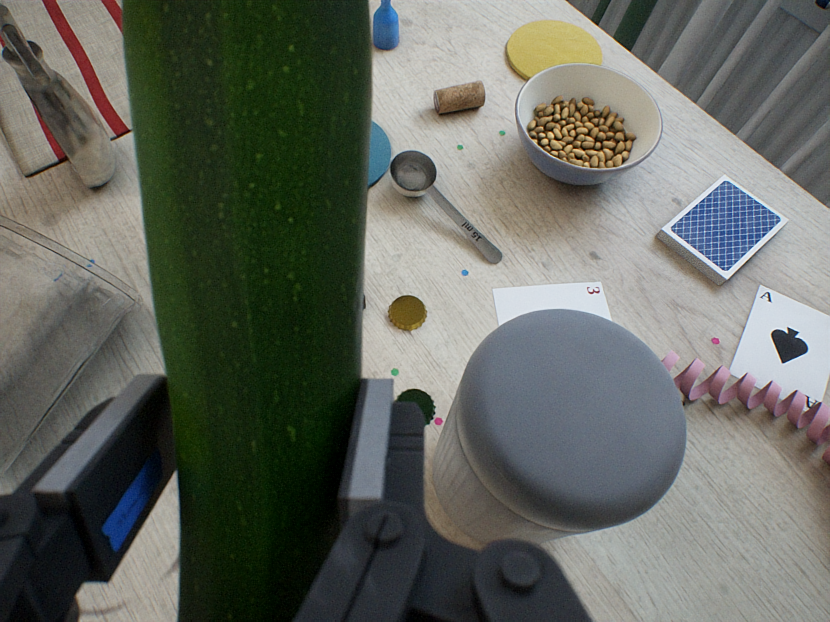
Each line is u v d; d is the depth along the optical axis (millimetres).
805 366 397
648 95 444
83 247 428
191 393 101
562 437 201
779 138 866
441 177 468
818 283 430
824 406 362
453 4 569
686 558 340
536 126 467
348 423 109
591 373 212
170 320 102
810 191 874
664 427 205
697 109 511
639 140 449
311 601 67
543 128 468
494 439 202
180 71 94
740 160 484
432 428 371
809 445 373
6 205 443
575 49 536
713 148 490
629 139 453
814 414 378
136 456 103
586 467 197
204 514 101
